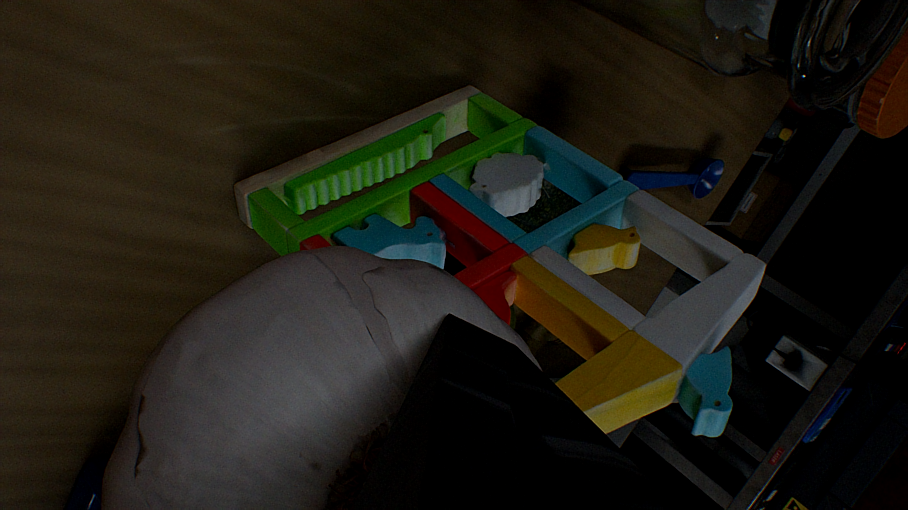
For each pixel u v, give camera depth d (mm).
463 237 382
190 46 347
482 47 459
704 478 2170
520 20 467
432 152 444
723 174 747
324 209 447
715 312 346
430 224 389
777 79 714
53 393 398
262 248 433
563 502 82
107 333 399
